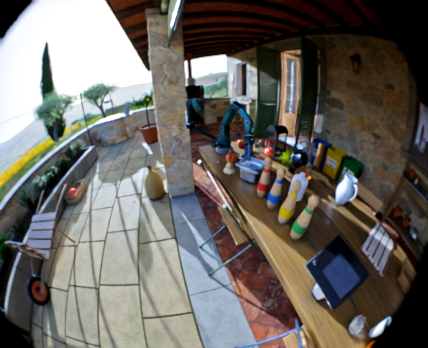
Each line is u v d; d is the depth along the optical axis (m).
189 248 1.320
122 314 0.723
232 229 0.938
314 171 0.927
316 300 0.267
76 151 3.082
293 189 0.498
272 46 2.699
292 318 0.610
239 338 0.581
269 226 0.589
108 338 0.496
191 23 1.657
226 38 2.751
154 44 0.997
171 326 0.695
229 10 1.265
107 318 0.655
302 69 1.689
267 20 1.424
